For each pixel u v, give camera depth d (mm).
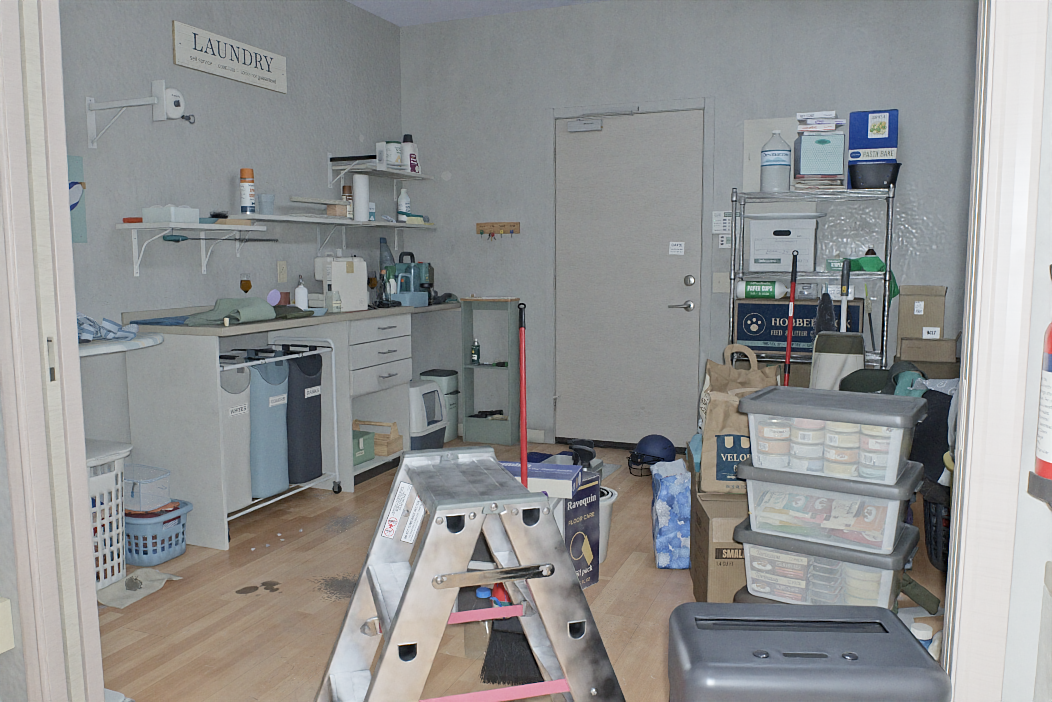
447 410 5351
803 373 4326
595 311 5130
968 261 1178
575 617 1518
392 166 5016
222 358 3701
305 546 3448
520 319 3090
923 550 3357
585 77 4988
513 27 5127
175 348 3380
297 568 3203
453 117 5350
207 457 3378
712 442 2913
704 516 2725
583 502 2952
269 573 3151
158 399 3448
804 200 4575
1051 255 1041
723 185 4749
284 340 4297
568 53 5012
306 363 4177
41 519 1853
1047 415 987
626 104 4902
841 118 4470
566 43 5009
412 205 5535
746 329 4400
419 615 1435
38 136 1806
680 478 3144
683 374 4962
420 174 5284
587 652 1533
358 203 4909
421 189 5496
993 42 1039
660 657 2479
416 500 1814
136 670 2399
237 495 3590
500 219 5303
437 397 5229
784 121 4568
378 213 5290
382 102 5275
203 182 3882
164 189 3666
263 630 2666
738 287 4415
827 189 4199
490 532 1870
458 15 5179
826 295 4188
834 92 4469
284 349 4211
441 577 1433
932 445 2965
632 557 3311
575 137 5056
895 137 4187
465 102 5306
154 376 3442
